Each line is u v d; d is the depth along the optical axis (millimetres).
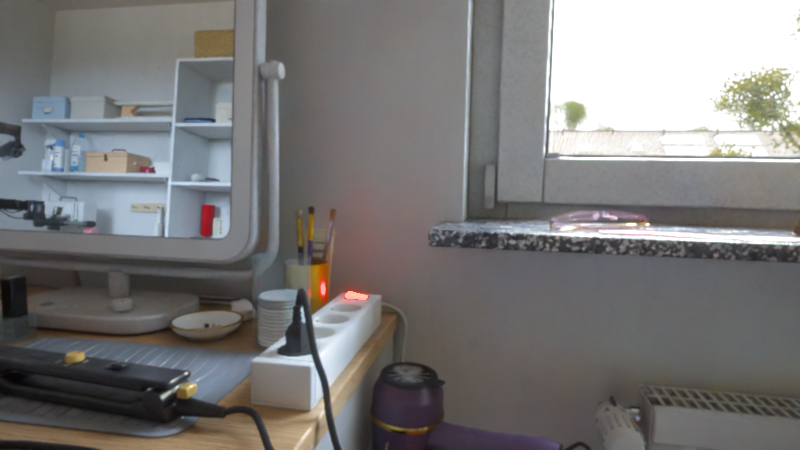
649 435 623
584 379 731
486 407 764
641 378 715
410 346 779
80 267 738
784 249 553
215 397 461
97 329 632
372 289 783
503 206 829
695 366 699
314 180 785
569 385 736
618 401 724
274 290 626
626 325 713
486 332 753
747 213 759
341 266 789
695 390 664
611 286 712
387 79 748
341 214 781
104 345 592
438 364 773
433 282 762
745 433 598
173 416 411
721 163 743
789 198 729
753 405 623
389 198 764
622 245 586
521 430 756
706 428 606
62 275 895
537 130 790
